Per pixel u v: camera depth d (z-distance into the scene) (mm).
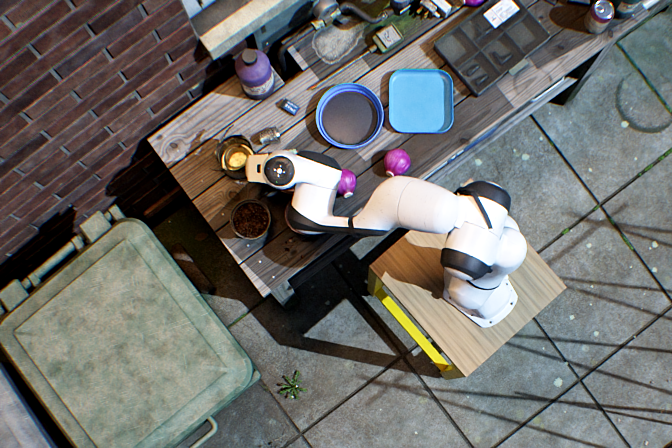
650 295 3440
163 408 2341
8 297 2357
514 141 3438
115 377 2335
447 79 2564
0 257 2553
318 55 2552
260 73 2361
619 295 3433
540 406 3391
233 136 2444
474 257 2020
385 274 2716
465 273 2033
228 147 2474
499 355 3393
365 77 2556
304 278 3066
